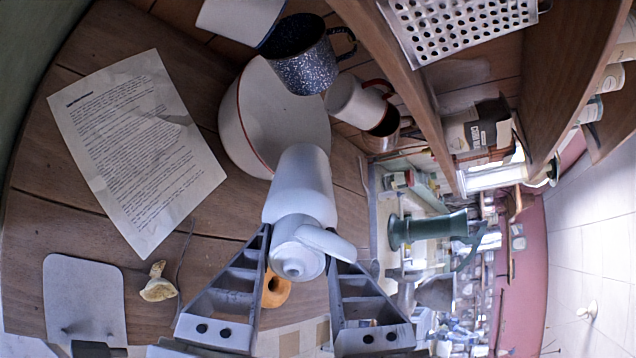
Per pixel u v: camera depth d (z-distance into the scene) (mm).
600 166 636
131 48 300
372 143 493
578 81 177
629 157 380
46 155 183
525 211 1853
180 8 338
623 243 411
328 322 2000
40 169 174
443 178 1291
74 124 221
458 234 846
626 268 357
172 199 344
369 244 873
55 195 191
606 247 557
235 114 338
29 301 122
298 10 375
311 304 560
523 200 1413
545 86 303
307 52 264
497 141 464
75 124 223
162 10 332
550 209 1524
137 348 759
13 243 124
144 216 300
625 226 409
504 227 1971
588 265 733
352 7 154
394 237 988
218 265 389
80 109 229
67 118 212
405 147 923
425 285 591
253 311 89
